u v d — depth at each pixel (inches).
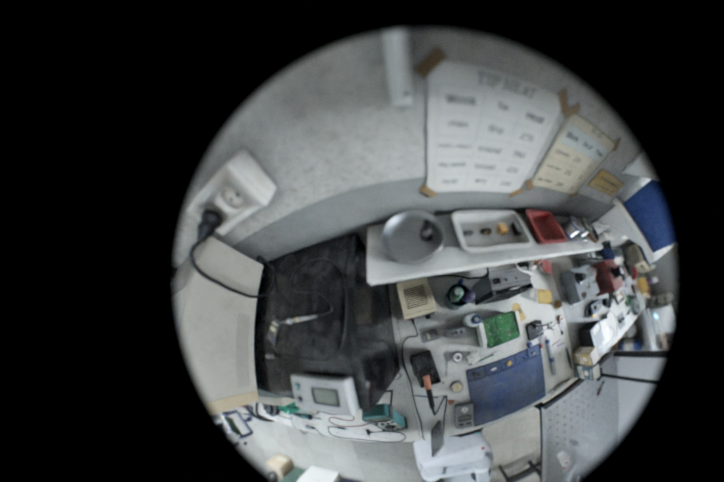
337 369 8.01
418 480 26.42
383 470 28.04
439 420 15.56
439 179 8.39
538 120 3.96
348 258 10.81
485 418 15.48
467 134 5.42
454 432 14.92
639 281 21.79
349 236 11.54
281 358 7.83
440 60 1.99
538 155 6.22
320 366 7.98
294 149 4.02
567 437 11.33
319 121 3.39
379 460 30.09
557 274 23.60
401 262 10.10
